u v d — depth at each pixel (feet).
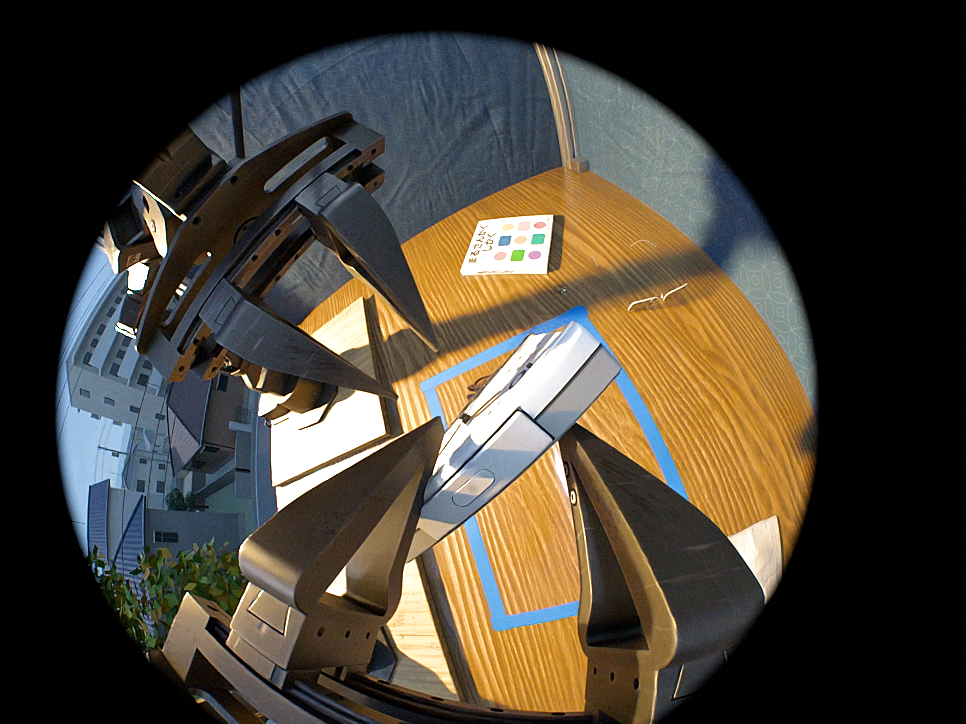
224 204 0.196
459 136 1.296
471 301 1.559
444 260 1.792
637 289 1.090
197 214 0.172
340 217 0.237
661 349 0.973
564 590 0.900
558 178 1.556
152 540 22.364
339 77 0.700
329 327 2.116
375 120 1.069
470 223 1.808
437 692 0.892
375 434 1.523
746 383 0.712
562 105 0.973
